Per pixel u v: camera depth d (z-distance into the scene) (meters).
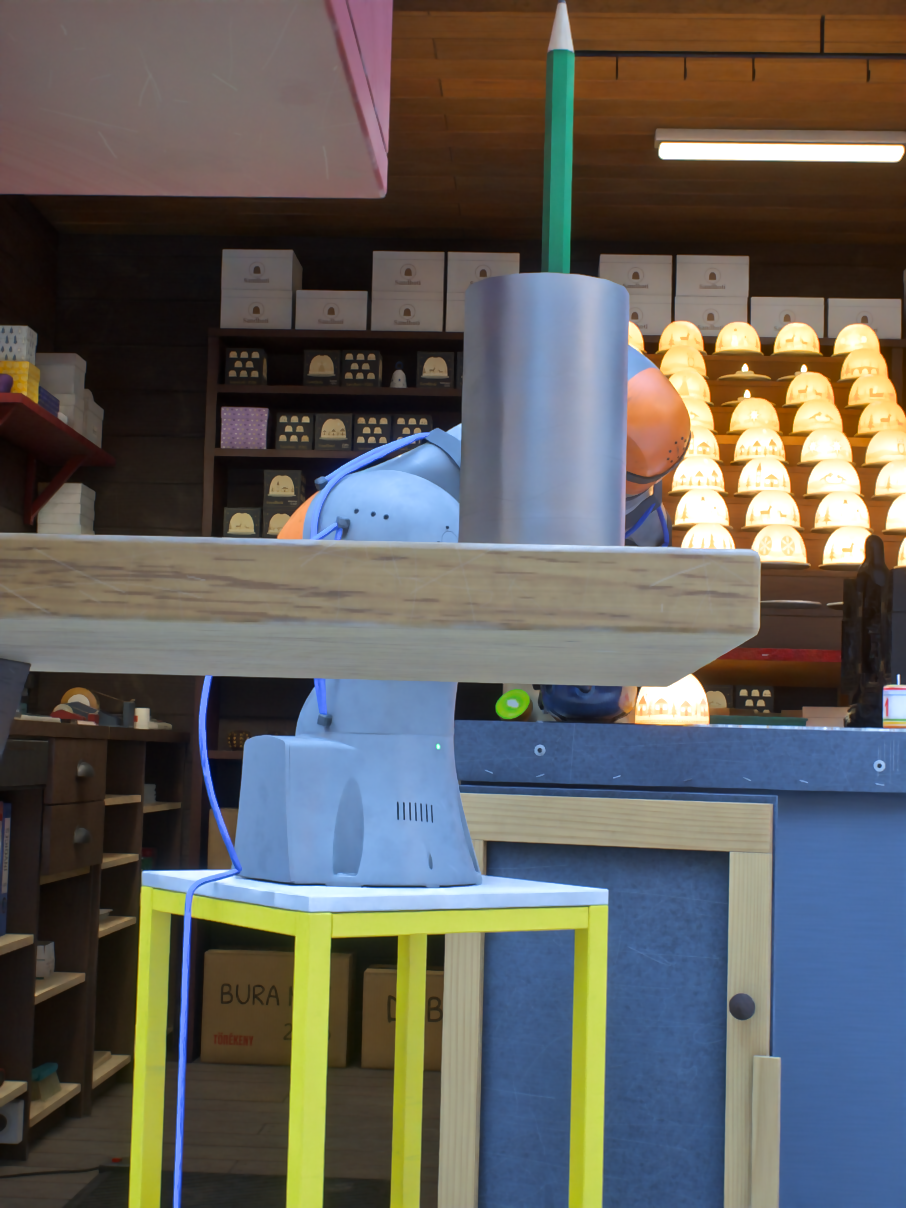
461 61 4.210
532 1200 2.459
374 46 0.541
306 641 0.502
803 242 5.590
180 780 5.538
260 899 1.914
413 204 5.314
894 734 2.548
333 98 0.500
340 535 2.031
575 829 2.462
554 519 0.469
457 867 2.022
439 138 4.739
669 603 0.437
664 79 4.286
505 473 0.472
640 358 2.337
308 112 0.512
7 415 4.672
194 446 5.646
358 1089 4.931
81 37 0.462
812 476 3.732
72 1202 3.589
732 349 4.317
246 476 5.631
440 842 2.015
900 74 4.215
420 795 2.019
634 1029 2.426
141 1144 2.093
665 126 4.603
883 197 5.127
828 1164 2.530
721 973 2.389
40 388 4.907
